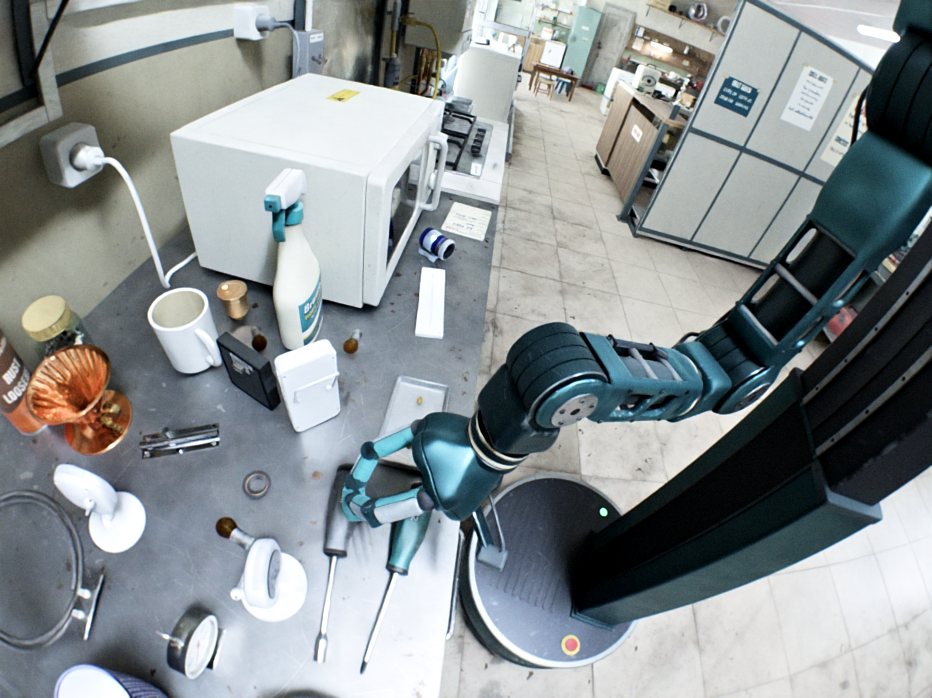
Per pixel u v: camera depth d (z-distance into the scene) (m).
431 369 0.584
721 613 1.008
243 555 0.320
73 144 0.366
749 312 0.374
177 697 0.185
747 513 0.460
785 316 0.341
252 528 0.345
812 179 2.644
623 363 0.297
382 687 0.260
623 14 8.151
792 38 2.087
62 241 0.409
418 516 0.382
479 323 0.689
